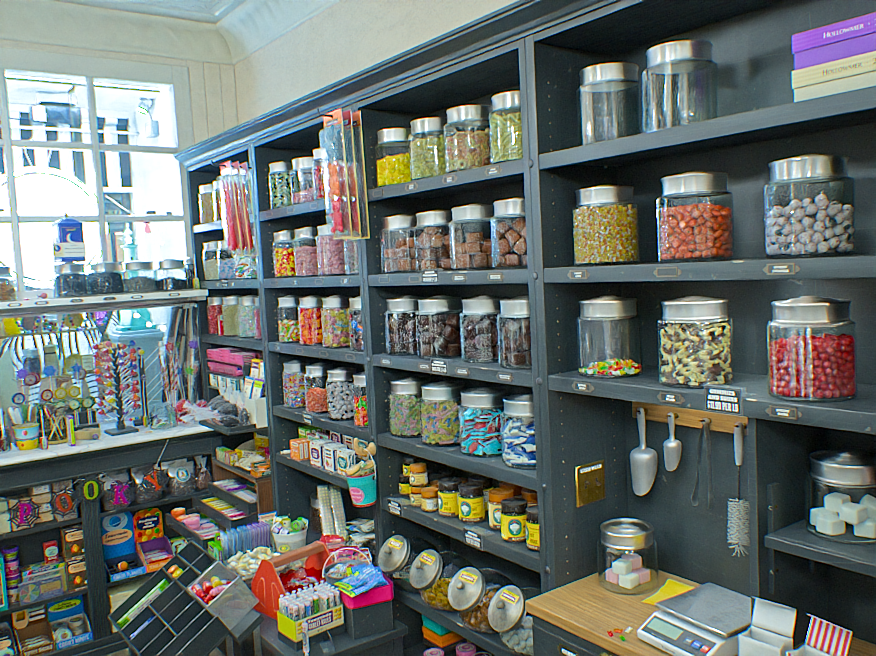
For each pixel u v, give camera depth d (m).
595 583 2.240
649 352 2.277
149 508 4.250
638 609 2.062
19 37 3.829
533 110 2.125
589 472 2.280
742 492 2.072
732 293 2.044
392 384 2.881
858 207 1.769
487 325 2.495
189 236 4.366
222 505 4.008
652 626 1.877
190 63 4.337
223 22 4.184
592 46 2.180
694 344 1.830
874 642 1.827
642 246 2.263
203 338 4.363
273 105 4.121
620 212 2.032
